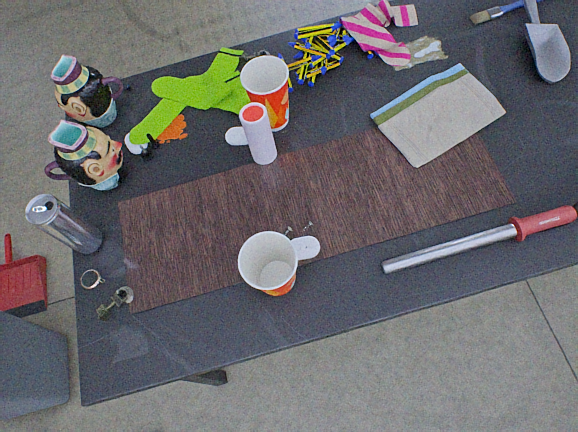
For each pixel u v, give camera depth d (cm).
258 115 77.0
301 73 90.2
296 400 138.2
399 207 79.8
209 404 140.8
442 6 98.7
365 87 92.0
